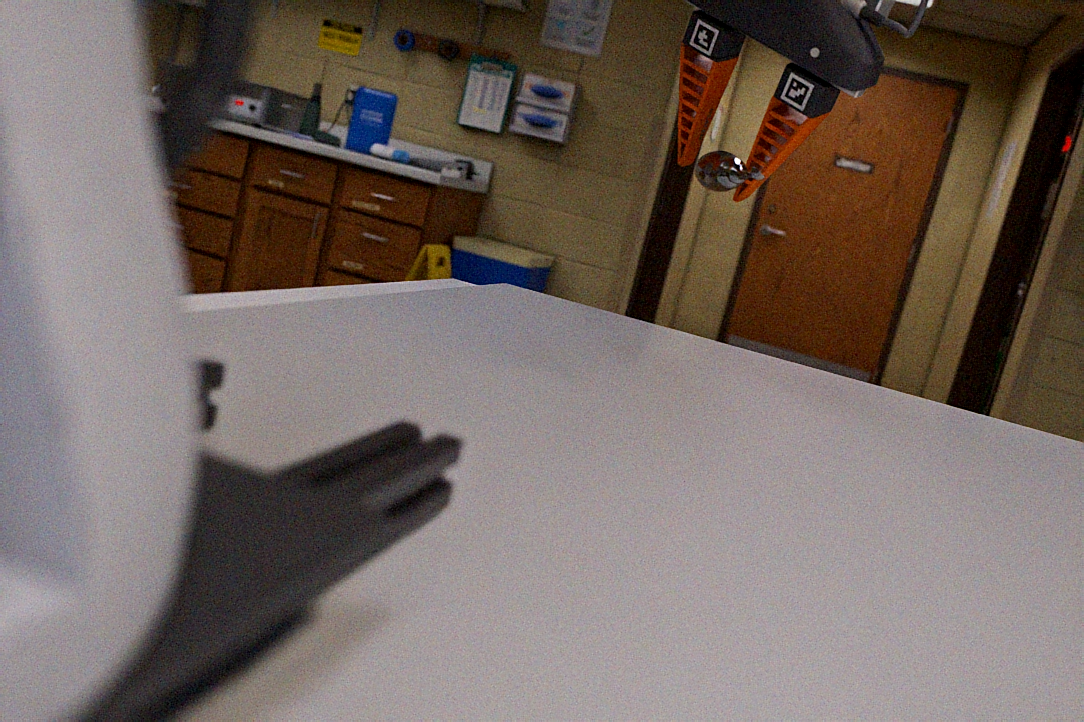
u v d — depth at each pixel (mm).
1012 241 5322
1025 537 412
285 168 4171
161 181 135
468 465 317
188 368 129
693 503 339
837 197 6481
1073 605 330
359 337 480
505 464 329
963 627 281
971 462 565
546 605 225
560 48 4460
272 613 141
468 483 299
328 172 4127
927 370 6463
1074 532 446
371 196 4092
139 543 109
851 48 606
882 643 253
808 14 612
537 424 395
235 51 132
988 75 6206
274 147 4196
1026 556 380
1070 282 4064
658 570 266
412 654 188
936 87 6275
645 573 261
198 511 161
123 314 105
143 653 116
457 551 244
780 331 6650
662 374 601
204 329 414
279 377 367
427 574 226
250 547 153
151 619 121
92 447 97
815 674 224
